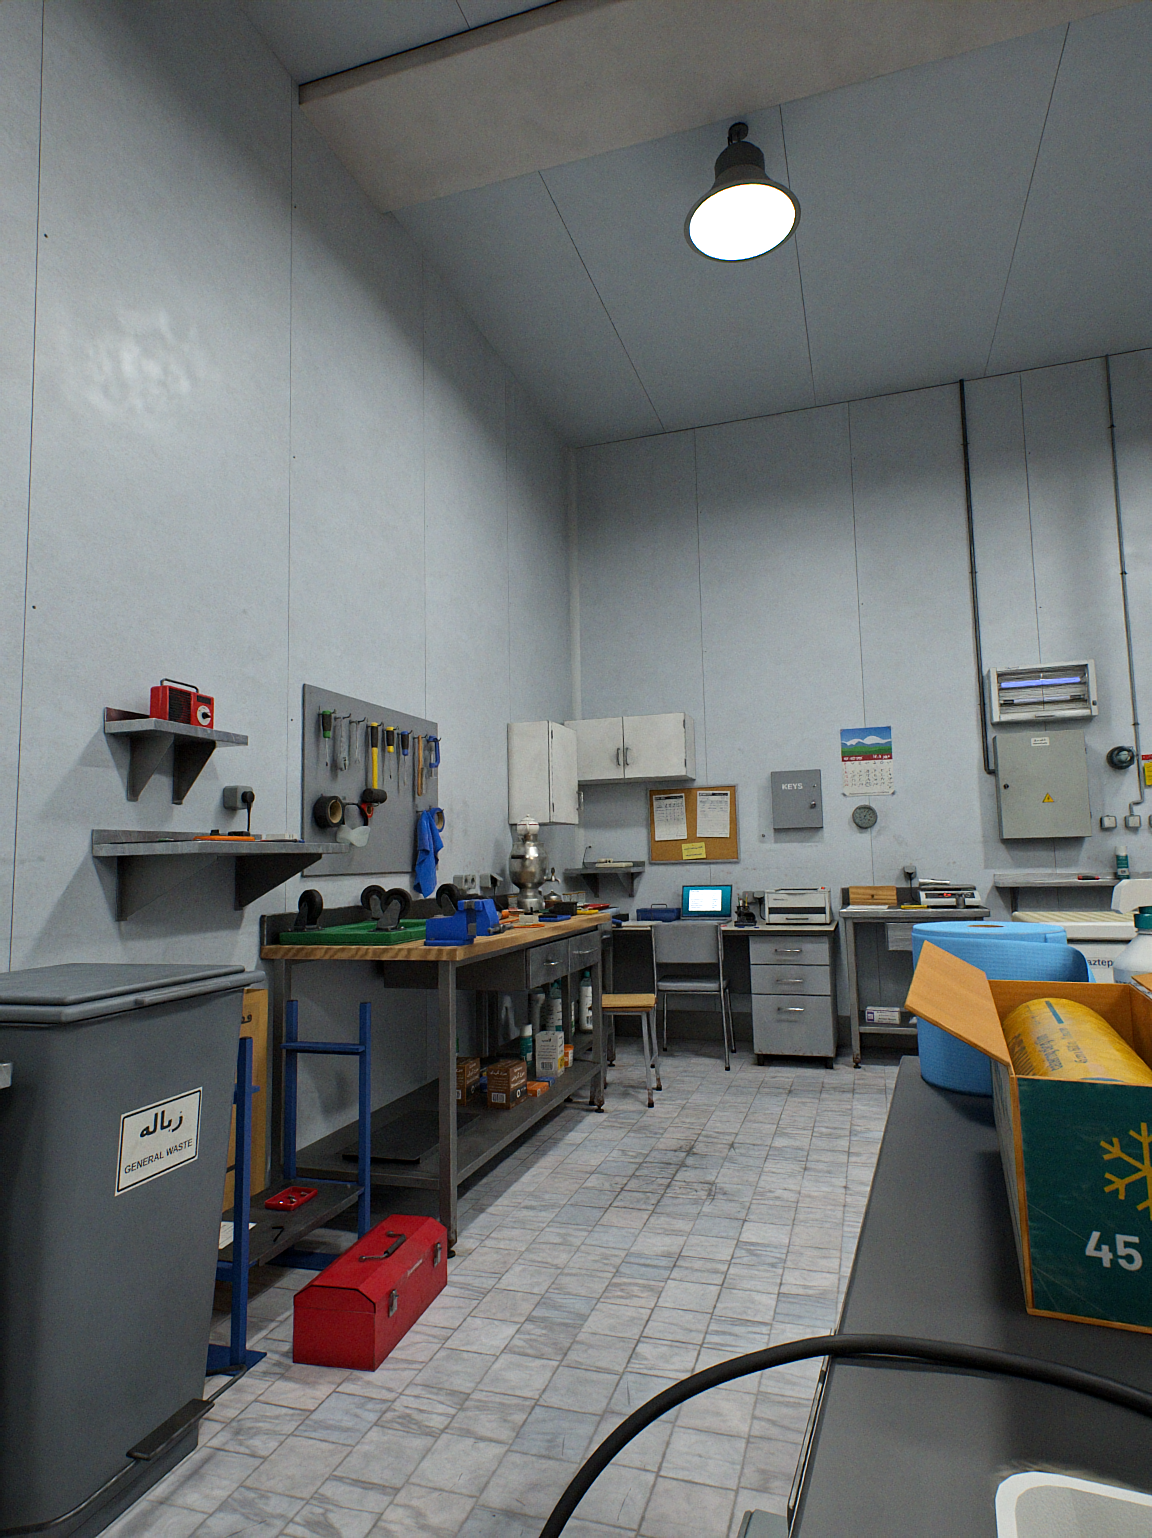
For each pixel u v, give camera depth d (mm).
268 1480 1689
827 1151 3452
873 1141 3562
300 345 3240
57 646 2197
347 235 3592
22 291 2163
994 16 3039
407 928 2970
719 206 3430
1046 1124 583
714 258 3720
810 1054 4765
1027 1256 581
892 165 3770
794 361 5219
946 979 829
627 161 3709
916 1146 910
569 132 3458
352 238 3627
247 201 2999
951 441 5479
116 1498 1604
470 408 4661
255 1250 2167
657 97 3312
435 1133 2986
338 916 3235
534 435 5583
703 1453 1731
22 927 2069
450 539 4346
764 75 3233
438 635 4168
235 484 2857
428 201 3904
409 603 3916
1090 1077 650
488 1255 2610
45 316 2220
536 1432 1805
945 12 3019
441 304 4393
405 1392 1951
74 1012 1480
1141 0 3005
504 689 4900
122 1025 1598
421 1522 1571
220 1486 1678
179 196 2693
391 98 3292
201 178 2790
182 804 2563
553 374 5292
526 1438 1787
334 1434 1817
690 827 5734
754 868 5604
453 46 3134
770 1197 3001
